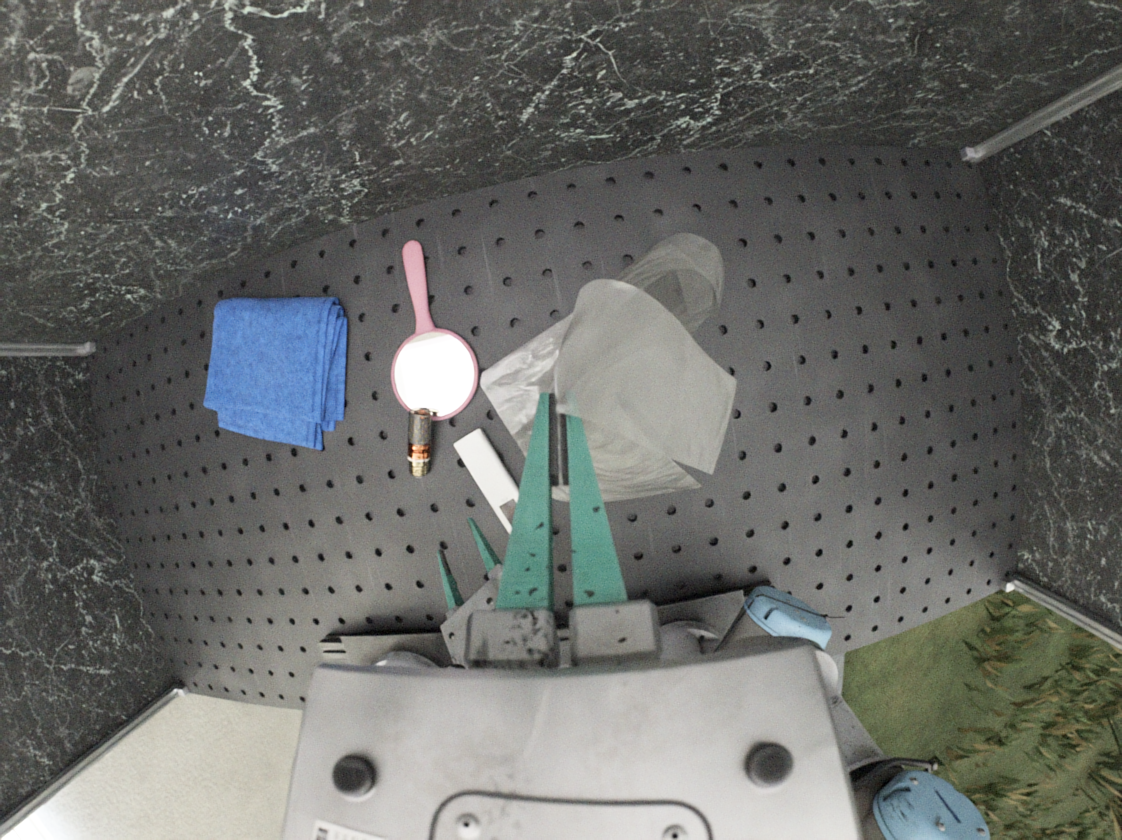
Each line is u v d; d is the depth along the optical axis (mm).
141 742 575
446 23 243
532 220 542
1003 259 496
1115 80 186
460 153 441
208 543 618
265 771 886
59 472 520
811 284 527
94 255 352
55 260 315
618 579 85
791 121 442
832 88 363
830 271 523
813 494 551
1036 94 288
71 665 443
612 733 50
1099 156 263
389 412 575
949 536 543
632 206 533
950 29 230
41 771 296
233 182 355
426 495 582
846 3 230
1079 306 368
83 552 541
